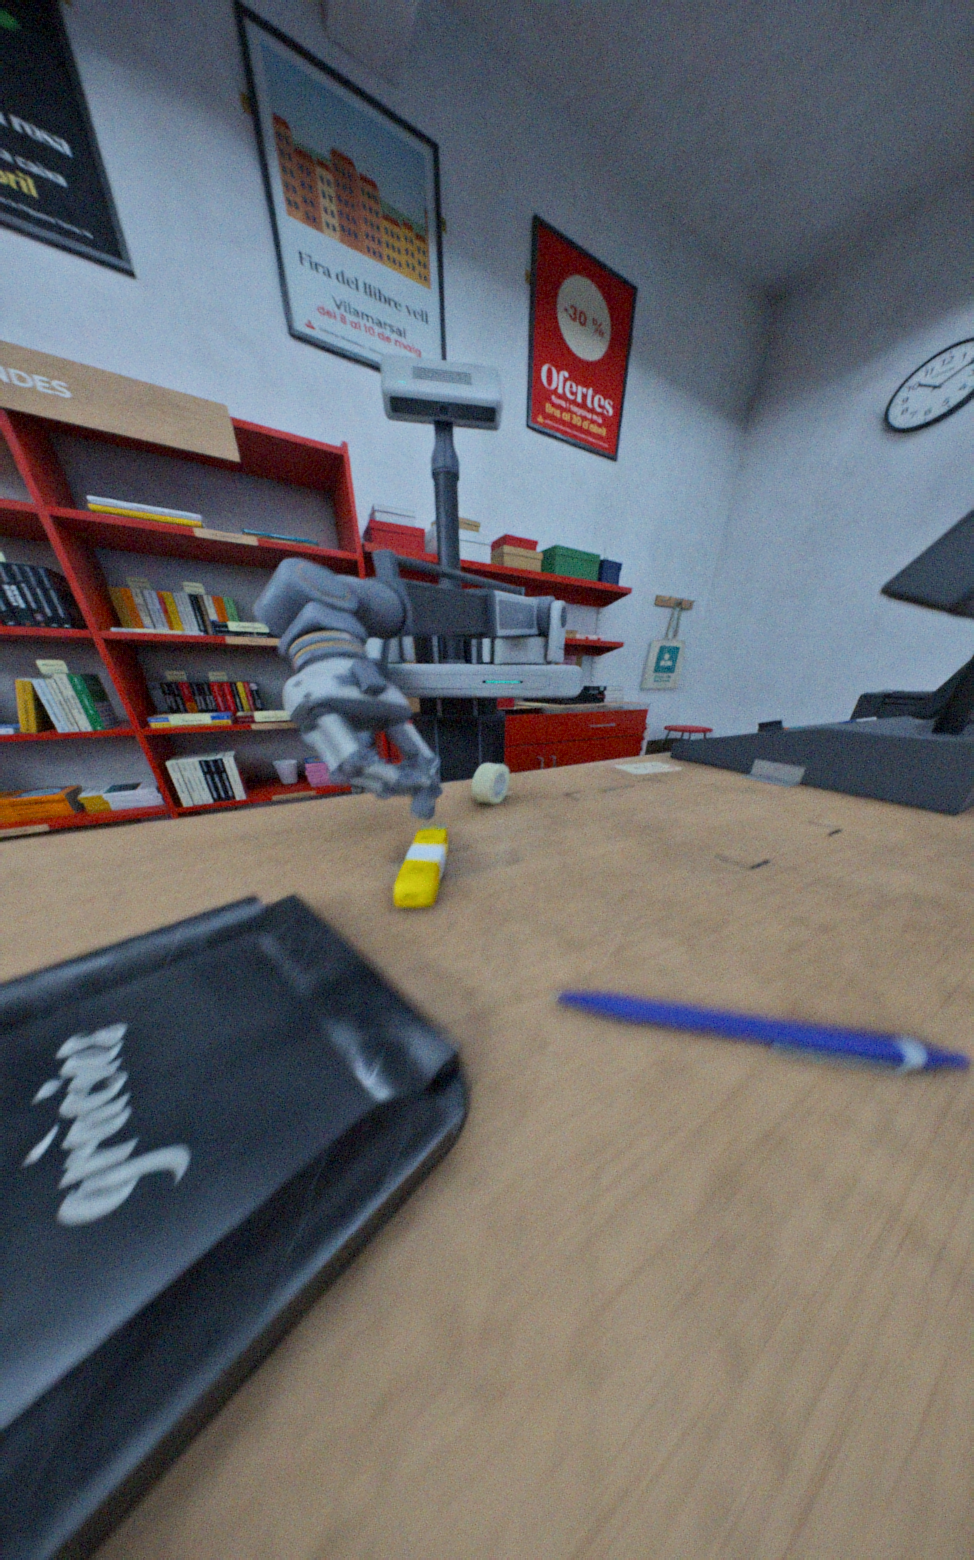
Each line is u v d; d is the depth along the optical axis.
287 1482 0.063
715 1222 0.094
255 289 1.125
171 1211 0.092
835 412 1.860
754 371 2.055
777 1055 0.135
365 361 1.287
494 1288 0.083
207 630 1.289
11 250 0.922
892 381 1.688
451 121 1.182
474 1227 0.093
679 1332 0.078
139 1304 0.078
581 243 1.463
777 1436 0.067
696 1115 0.117
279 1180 0.097
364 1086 0.120
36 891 0.234
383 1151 0.097
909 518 1.733
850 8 1.092
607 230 1.487
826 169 1.437
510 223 1.342
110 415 0.899
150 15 0.892
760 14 1.103
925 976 0.172
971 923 0.210
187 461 1.181
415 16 1.073
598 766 0.575
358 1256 0.088
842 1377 0.073
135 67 0.908
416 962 0.178
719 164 1.425
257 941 0.185
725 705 2.626
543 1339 0.077
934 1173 0.103
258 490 1.284
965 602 0.190
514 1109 0.118
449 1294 0.083
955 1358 0.075
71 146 0.902
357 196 1.142
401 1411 0.069
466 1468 0.064
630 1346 0.076
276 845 0.300
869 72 1.207
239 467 1.212
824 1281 0.085
